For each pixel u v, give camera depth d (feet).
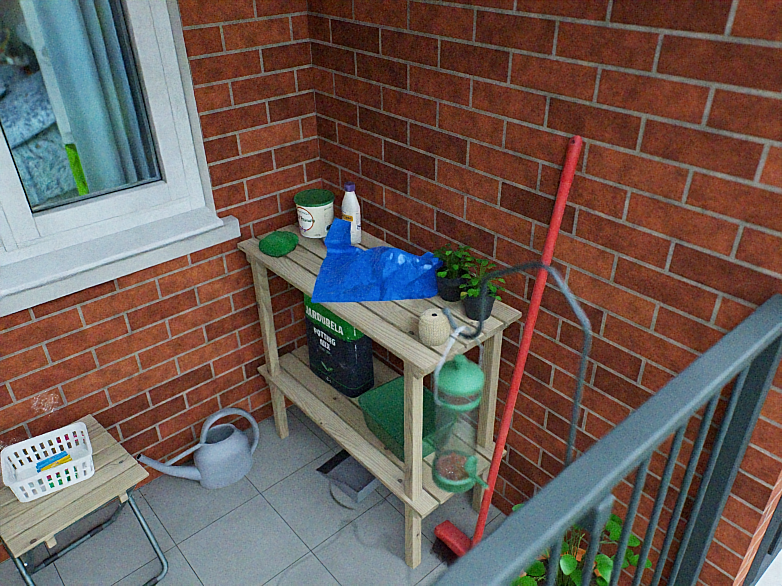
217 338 7.096
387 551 6.449
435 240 6.029
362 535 6.613
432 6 5.024
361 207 6.771
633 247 4.425
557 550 2.682
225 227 6.430
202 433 6.905
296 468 7.405
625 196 4.330
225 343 7.198
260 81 6.222
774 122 3.494
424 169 5.784
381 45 5.629
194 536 6.645
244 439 7.192
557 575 5.225
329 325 6.623
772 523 4.889
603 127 4.270
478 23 4.744
